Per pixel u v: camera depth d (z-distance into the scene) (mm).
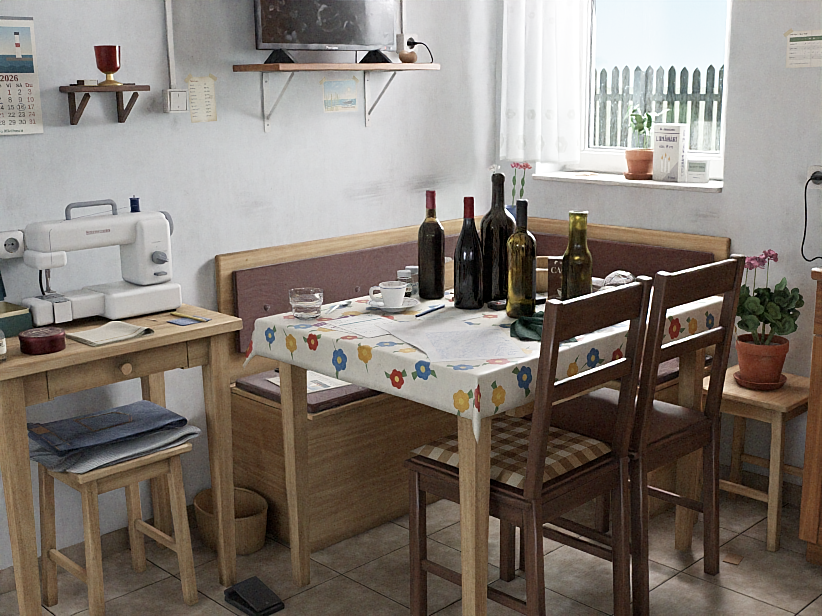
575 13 3467
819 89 3001
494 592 2353
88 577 2493
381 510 3163
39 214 2695
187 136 2972
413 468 2451
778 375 2991
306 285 3296
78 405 2855
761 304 2950
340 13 3139
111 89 2652
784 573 2826
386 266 3534
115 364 2458
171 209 2971
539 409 2162
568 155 3541
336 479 3009
